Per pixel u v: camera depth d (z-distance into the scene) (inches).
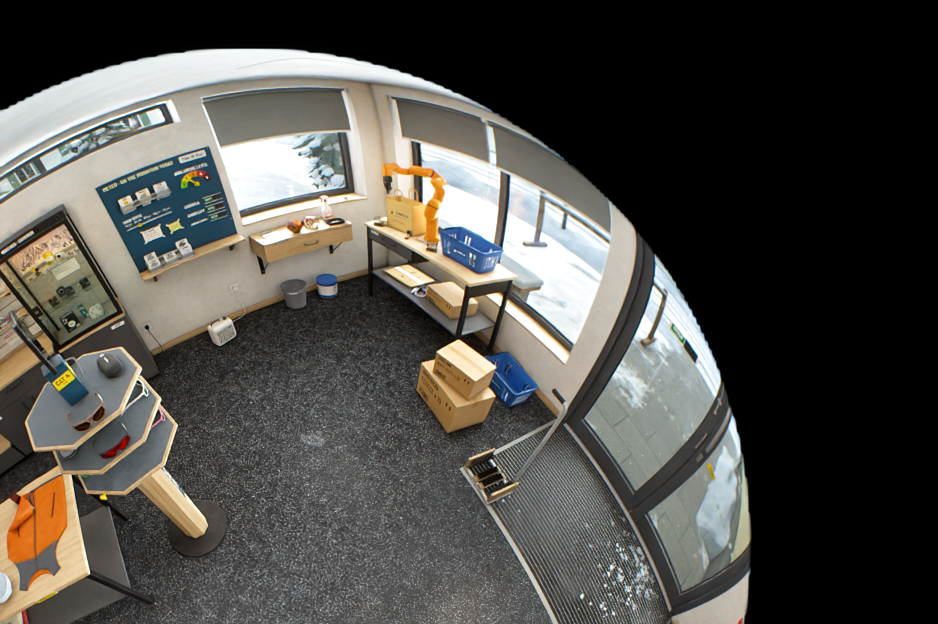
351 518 89.52
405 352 104.25
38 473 121.67
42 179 52.63
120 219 76.15
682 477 42.45
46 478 76.61
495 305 83.59
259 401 108.72
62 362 41.32
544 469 80.71
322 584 85.64
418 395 97.52
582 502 74.69
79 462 52.72
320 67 16.72
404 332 107.55
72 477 79.74
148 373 119.16
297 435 101.31
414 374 100.46
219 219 87.35
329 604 83.66
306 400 105.06
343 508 90.88
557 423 53.92
